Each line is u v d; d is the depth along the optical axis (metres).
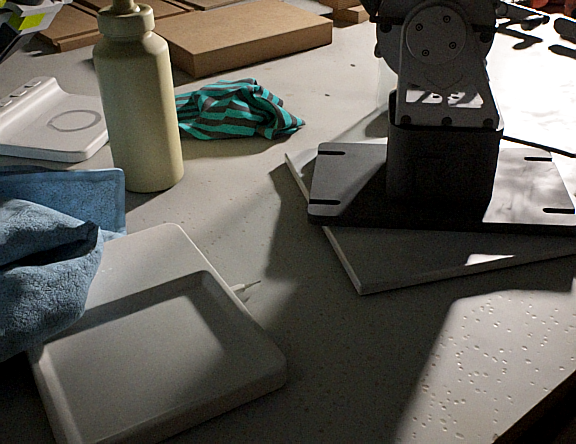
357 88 0.797
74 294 0.427
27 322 0.404
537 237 0.515
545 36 0.935
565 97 0.758
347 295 0.479
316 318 0.460
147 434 0.368
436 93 0.492
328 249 0.527
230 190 0.606
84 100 0.758
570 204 0.534
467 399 0.396
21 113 0.714
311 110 0.747
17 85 0.834
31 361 0.411
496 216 0.523
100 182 0.537
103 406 0.389
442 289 0.482
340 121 0.722
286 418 0.388
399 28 0.478
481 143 0.504
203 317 0.451
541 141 0.670
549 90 0.776
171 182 0.609
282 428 0.383
